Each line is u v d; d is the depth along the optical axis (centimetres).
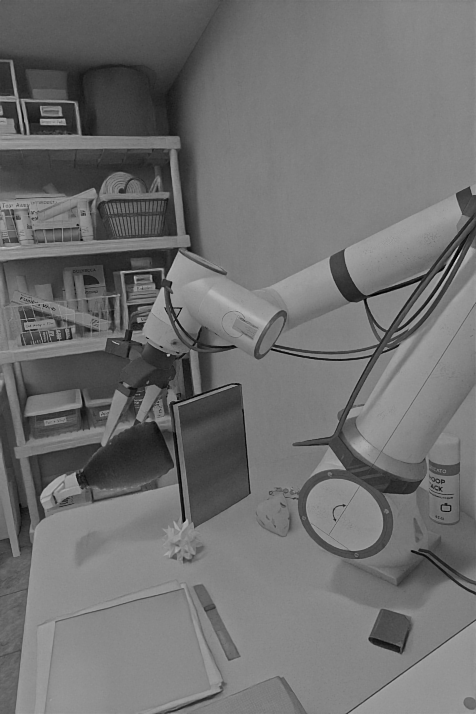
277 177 145.7
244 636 61.9
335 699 52.2
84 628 64.2
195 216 235.8
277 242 152.3
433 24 81.9
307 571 73.5
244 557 78.2
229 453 92.8
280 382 166.3
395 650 57.7
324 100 116.1
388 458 55.0
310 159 126.2
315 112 120.6
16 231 206.2
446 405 52.1
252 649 59.8
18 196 217.3
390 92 94.2
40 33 178.5
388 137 96.6
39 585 75.6
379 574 70.4
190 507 87.0
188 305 68.7
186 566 77.2
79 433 225.0
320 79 116.4
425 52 84.5
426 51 84.2
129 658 58.6
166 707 51.8
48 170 243.4
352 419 60.5
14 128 200.9
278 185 145.9
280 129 139.5
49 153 208.9
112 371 270.4
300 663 57.1
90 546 85.1
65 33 180.1
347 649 58.6
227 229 194.7
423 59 85.1
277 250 153.2
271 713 48.8
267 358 174.3
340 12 105.4
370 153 102.7
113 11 167.6
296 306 72.1
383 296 105.6
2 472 205.2
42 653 60.6
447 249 46.3
